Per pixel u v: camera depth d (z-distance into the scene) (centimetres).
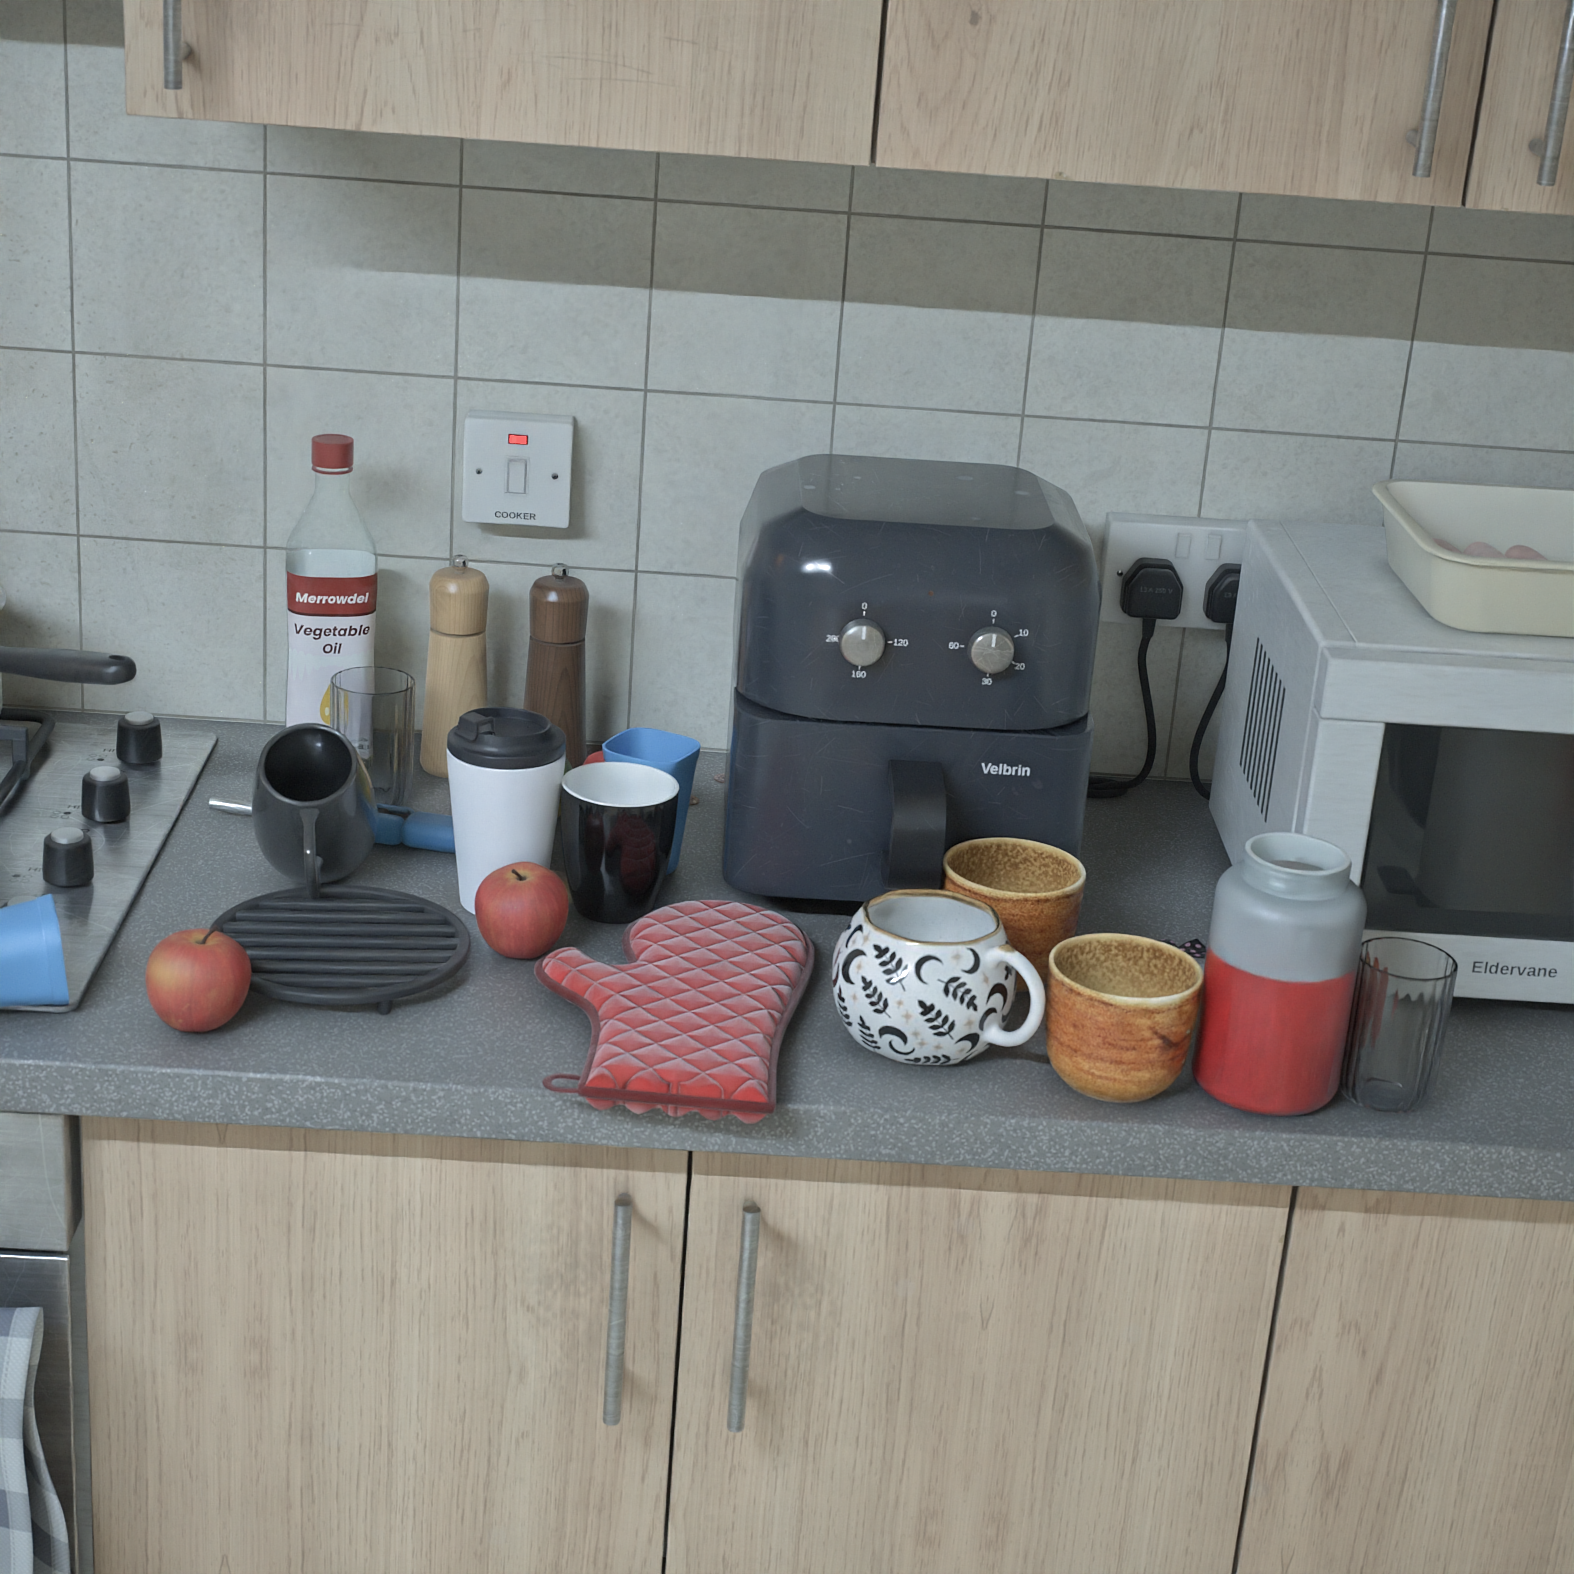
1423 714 184.3
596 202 213.7
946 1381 186.0
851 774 193.7
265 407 219.5
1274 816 197.0
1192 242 215.2
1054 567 190.2
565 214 214.0
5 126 211.2
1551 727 184.8
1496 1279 183.4
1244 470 222.0
